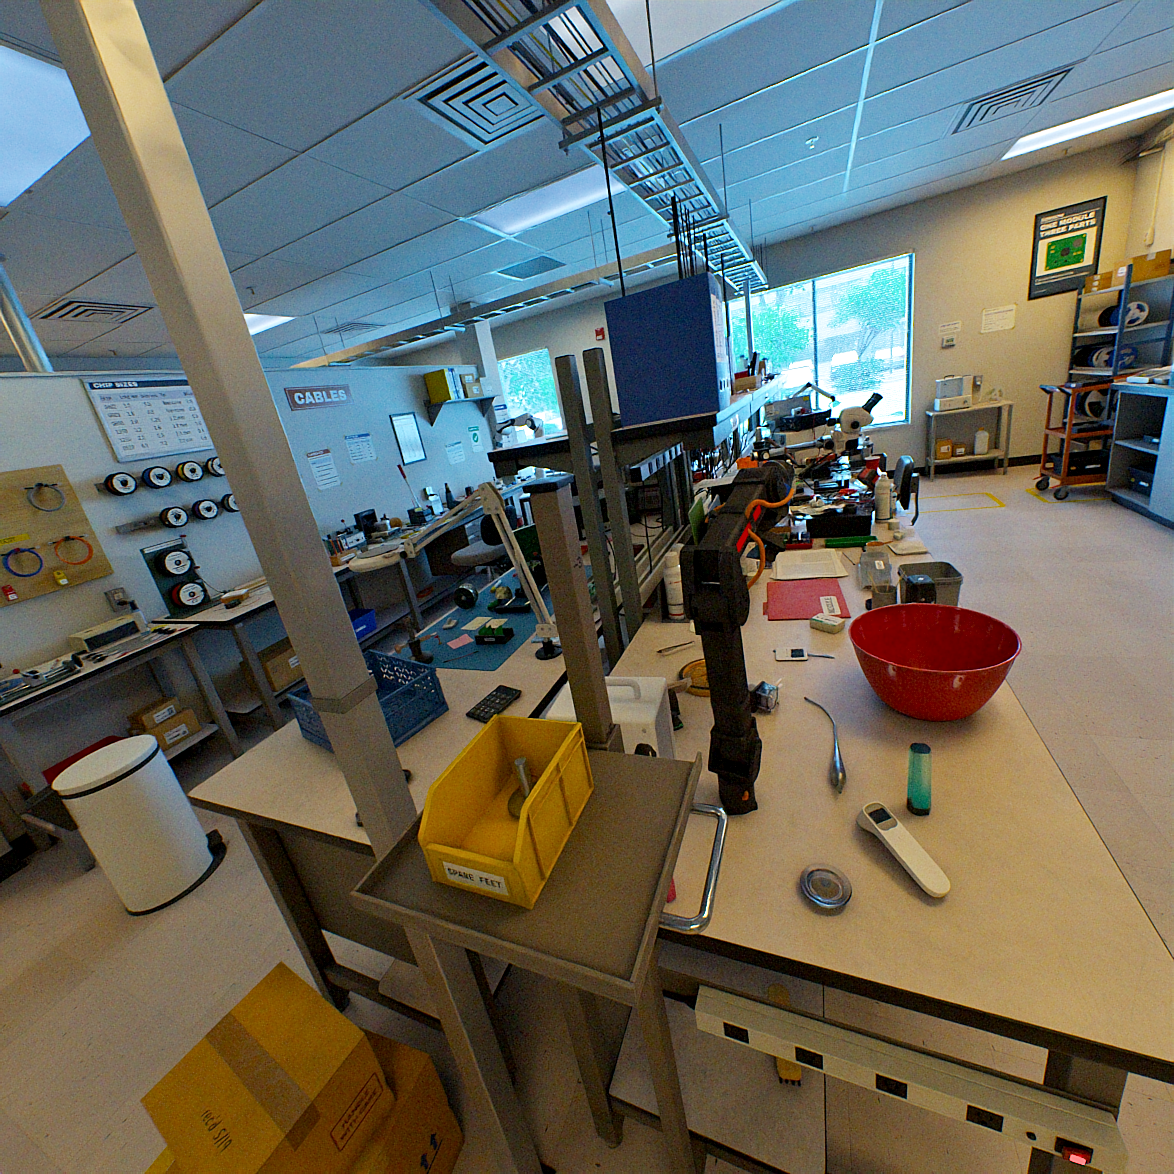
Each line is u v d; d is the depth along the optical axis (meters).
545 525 0.501
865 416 2.685
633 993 0.322
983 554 3.613
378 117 2.145
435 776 1.100
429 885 0.440
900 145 3.593
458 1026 0.857
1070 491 4.510
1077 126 3.910
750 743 0.832
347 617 0.668
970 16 2.265
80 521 2.641
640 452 1.438
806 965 0.624
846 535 2.030
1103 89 3.331
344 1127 0.910
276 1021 0.992
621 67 1.420
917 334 5.543
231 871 2.093
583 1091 1.208
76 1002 1.671
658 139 2.813
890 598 1.301
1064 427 4.428
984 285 5.192
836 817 0.813
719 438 1.405
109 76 0.455
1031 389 5.335
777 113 2.788
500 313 4.397
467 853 0.414
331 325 5.427
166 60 1.647
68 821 1.823
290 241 3.173
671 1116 0.795
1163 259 4.059
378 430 4.481
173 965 1.732
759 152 3.243
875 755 0.920
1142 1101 1.026
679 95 2.427
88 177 2.159
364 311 5.134
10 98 1.669
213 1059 0.948
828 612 1.457
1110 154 4.559
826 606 1.495
